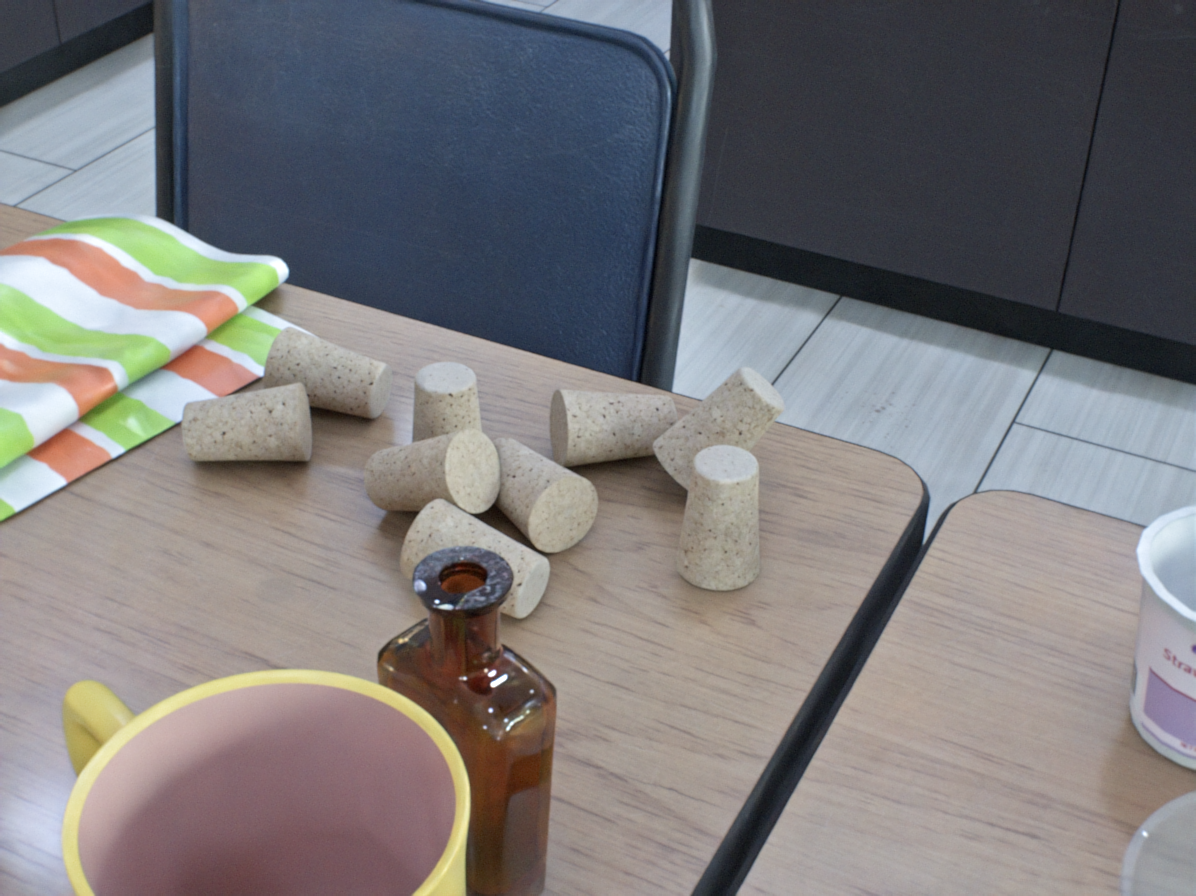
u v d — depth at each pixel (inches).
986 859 19.30
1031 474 77.22
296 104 38.13
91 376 25.98
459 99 36.18
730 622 22.64
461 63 35.89
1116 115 75.06
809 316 88.61
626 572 23.46
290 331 26.32
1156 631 19.92
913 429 80.04
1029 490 76.18
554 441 25.57
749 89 82.62
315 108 37.93
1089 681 21.83
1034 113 76.73
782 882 18.96
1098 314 80.34
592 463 25.61
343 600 22.83
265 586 23.03
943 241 82.08
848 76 79.92
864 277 89.23
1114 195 76.99
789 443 26.17
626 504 24.77
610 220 35.64
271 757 16.18
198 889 16.60
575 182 35.63
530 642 22.21
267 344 27.94
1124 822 19.82
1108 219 77.71
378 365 26.05
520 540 24.00
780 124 82.83
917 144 80.10
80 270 29.05
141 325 27.72
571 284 36.58
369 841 16.68
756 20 80.58
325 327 28.73
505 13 35.02
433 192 37.29
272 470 25.27
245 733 15.95
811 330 87.42
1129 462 78.20
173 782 15.72
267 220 39.69
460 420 24.19
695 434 24.22
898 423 80.44
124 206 97.25
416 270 38.26
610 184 35.32
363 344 28.30
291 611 22.61
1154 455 78.72
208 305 28.10
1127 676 21.92
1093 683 21.80
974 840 19.54
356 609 22.68
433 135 36.77
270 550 23.68
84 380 25.85
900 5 76.98
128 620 22.38
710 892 19.08
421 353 28.11
